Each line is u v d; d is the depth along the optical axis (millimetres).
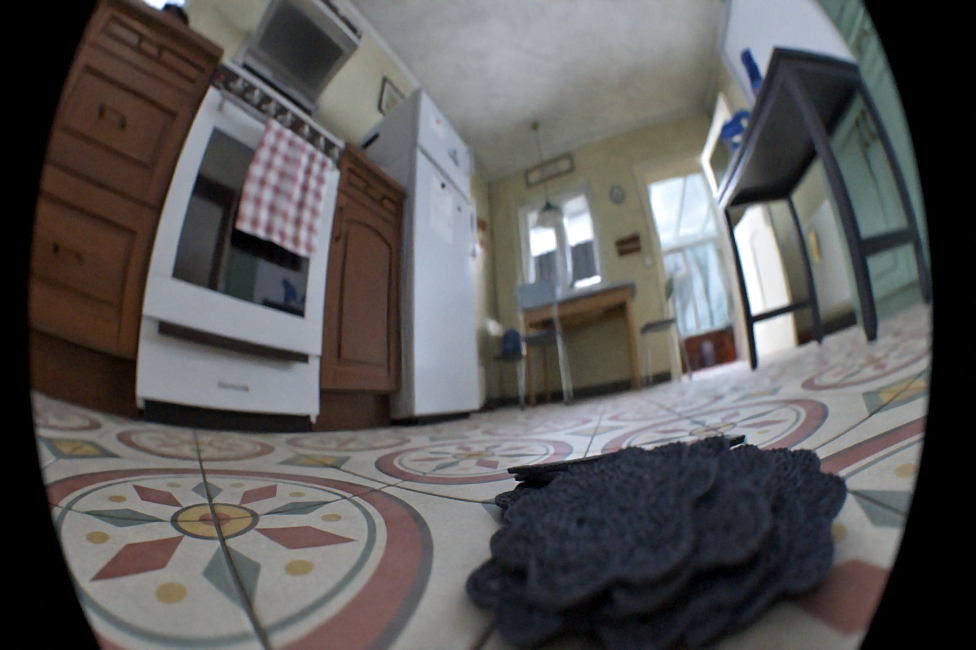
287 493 207
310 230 735
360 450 508
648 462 113
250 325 580
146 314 296
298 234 690
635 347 2088
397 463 400
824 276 840
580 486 129
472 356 1615
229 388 506
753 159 691
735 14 749
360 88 1783
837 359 243
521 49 2250
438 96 2709
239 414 558
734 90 1660
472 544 151
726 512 57
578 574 68
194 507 111
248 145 572
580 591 62
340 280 933
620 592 59
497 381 3434
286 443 499
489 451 477
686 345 4583
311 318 775
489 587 95
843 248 481
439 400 1271
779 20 420
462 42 2164
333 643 62
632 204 2928
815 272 988
